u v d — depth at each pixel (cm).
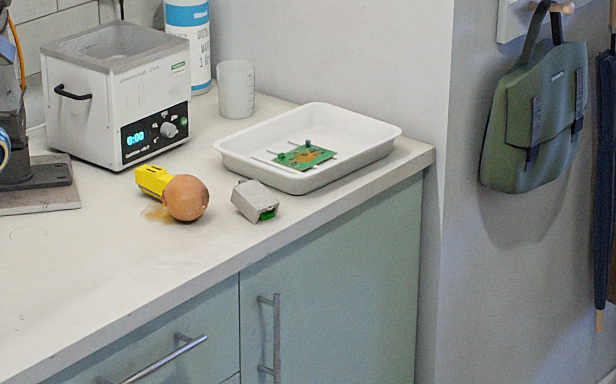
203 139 263.6
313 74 274.8
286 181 241.0
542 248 303.3
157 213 235.8
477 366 294.3
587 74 297.6
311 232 241.6
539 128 266.8
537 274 304.8
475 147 269.1
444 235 268.9
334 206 241.3
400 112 264.6
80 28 269.8
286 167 250.7
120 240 227.2
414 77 259.9
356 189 245.2
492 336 296.0
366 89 267.8
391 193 258.2
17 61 260.1
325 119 267.2
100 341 203.8
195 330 223.8
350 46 266.9
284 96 281.4
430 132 261.7
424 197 267.6
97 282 214.9
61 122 252.9
